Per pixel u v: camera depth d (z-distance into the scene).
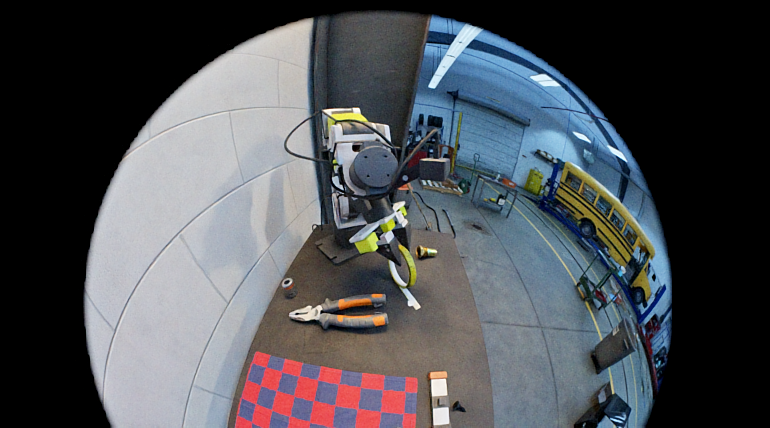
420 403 0.244
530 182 6.635
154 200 0.078
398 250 0.306
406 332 0.321
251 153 0.252
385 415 0.233
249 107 0.154
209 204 0.205
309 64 0.174
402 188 2.491
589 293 1.559
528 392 1.051
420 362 0.286
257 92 0.135
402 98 0.358
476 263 2.005
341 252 0.441
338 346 0.301
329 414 0.229
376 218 0.273
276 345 0.295
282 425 0.210
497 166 6.988
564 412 0.841
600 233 2.731
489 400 0.238
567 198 3.596
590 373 0.994
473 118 5.068
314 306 0.351
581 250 3.091
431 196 3.408
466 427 0.215
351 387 0.258
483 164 7.201
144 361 0.092
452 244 0.500
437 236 0.522
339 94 0.349
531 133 4.335
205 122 0.085
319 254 0.454
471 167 7.587
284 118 0.284
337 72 0.252
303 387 0.252
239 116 0.150
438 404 0.230
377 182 0.186
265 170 0.327
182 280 0.185
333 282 0.392
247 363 0.268
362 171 0.174
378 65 0.228
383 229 0.277
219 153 0.168
